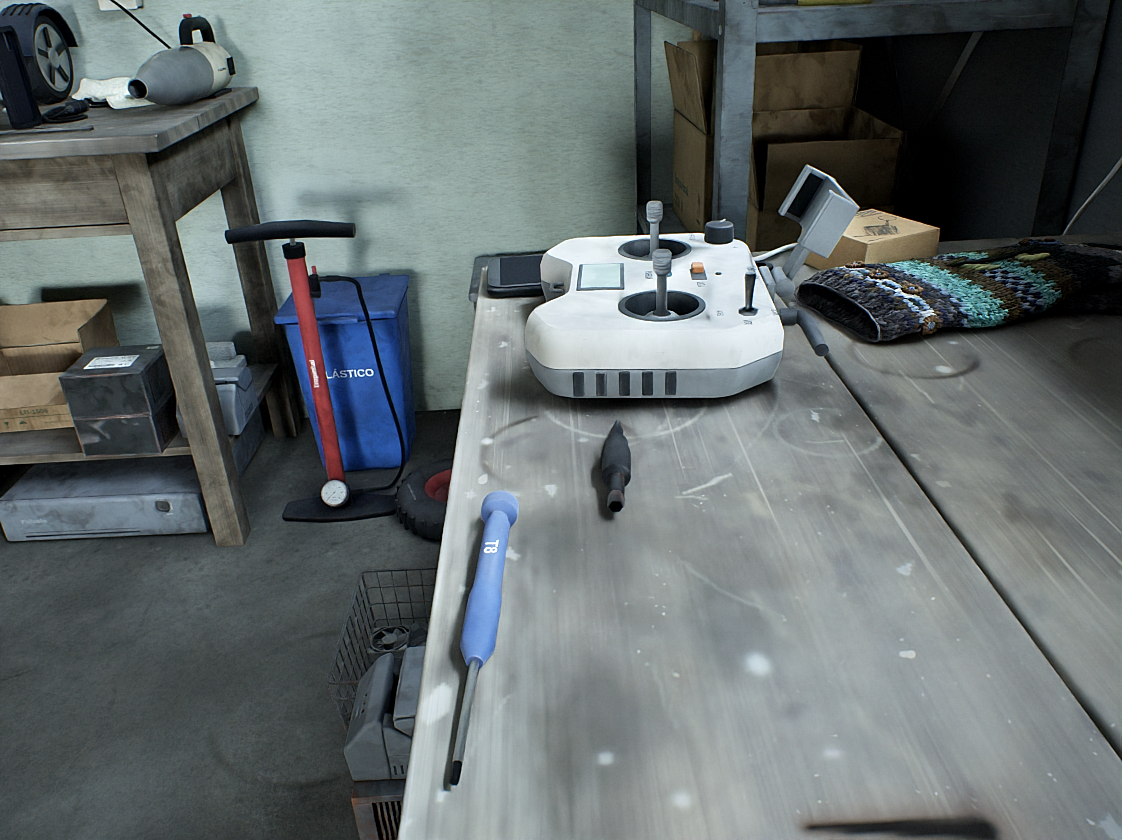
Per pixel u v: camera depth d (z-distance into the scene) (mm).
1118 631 313
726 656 311
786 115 1428
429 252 2093
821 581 345
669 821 253
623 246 587
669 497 403
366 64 1901
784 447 438
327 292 1944
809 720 284
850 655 309
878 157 1203
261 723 1361
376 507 1866
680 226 1740
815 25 928
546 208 2055
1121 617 319
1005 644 310
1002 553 355
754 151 1448
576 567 360
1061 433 437
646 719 287
